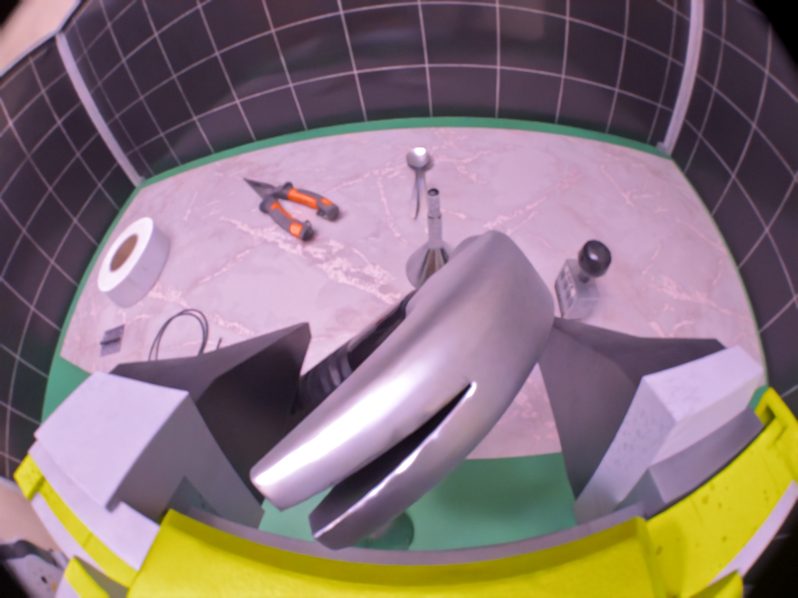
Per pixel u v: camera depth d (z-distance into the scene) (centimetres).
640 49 25.1
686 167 35.6
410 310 7.0
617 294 27.4
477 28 33.5
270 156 51.1
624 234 31.2
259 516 5.4
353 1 31.0
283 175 46.4
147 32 27.1
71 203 40.6
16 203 21.9
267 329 31.5
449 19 32.9
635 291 27.1
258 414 6.5
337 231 37.4
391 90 46.5
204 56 36.9
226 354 6.6
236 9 29.5
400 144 46.1
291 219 36.4
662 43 20.9
